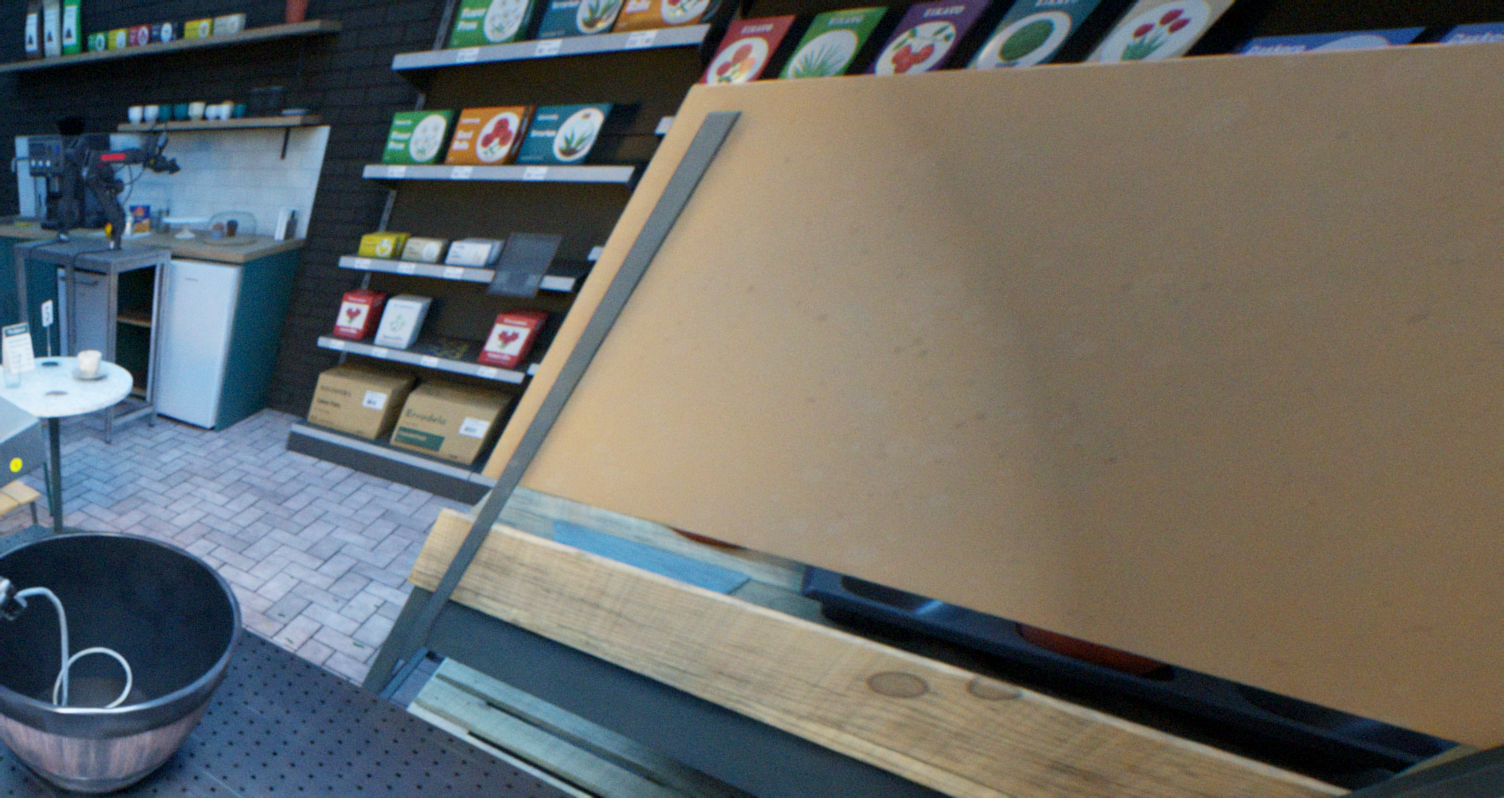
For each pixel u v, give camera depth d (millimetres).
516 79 2224
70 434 3528
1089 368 493
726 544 1038
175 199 3431
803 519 654
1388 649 466
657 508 739
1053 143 456
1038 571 563
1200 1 1252
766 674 759
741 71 1694
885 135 503
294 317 3307
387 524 2629
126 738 509
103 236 3345
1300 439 448
